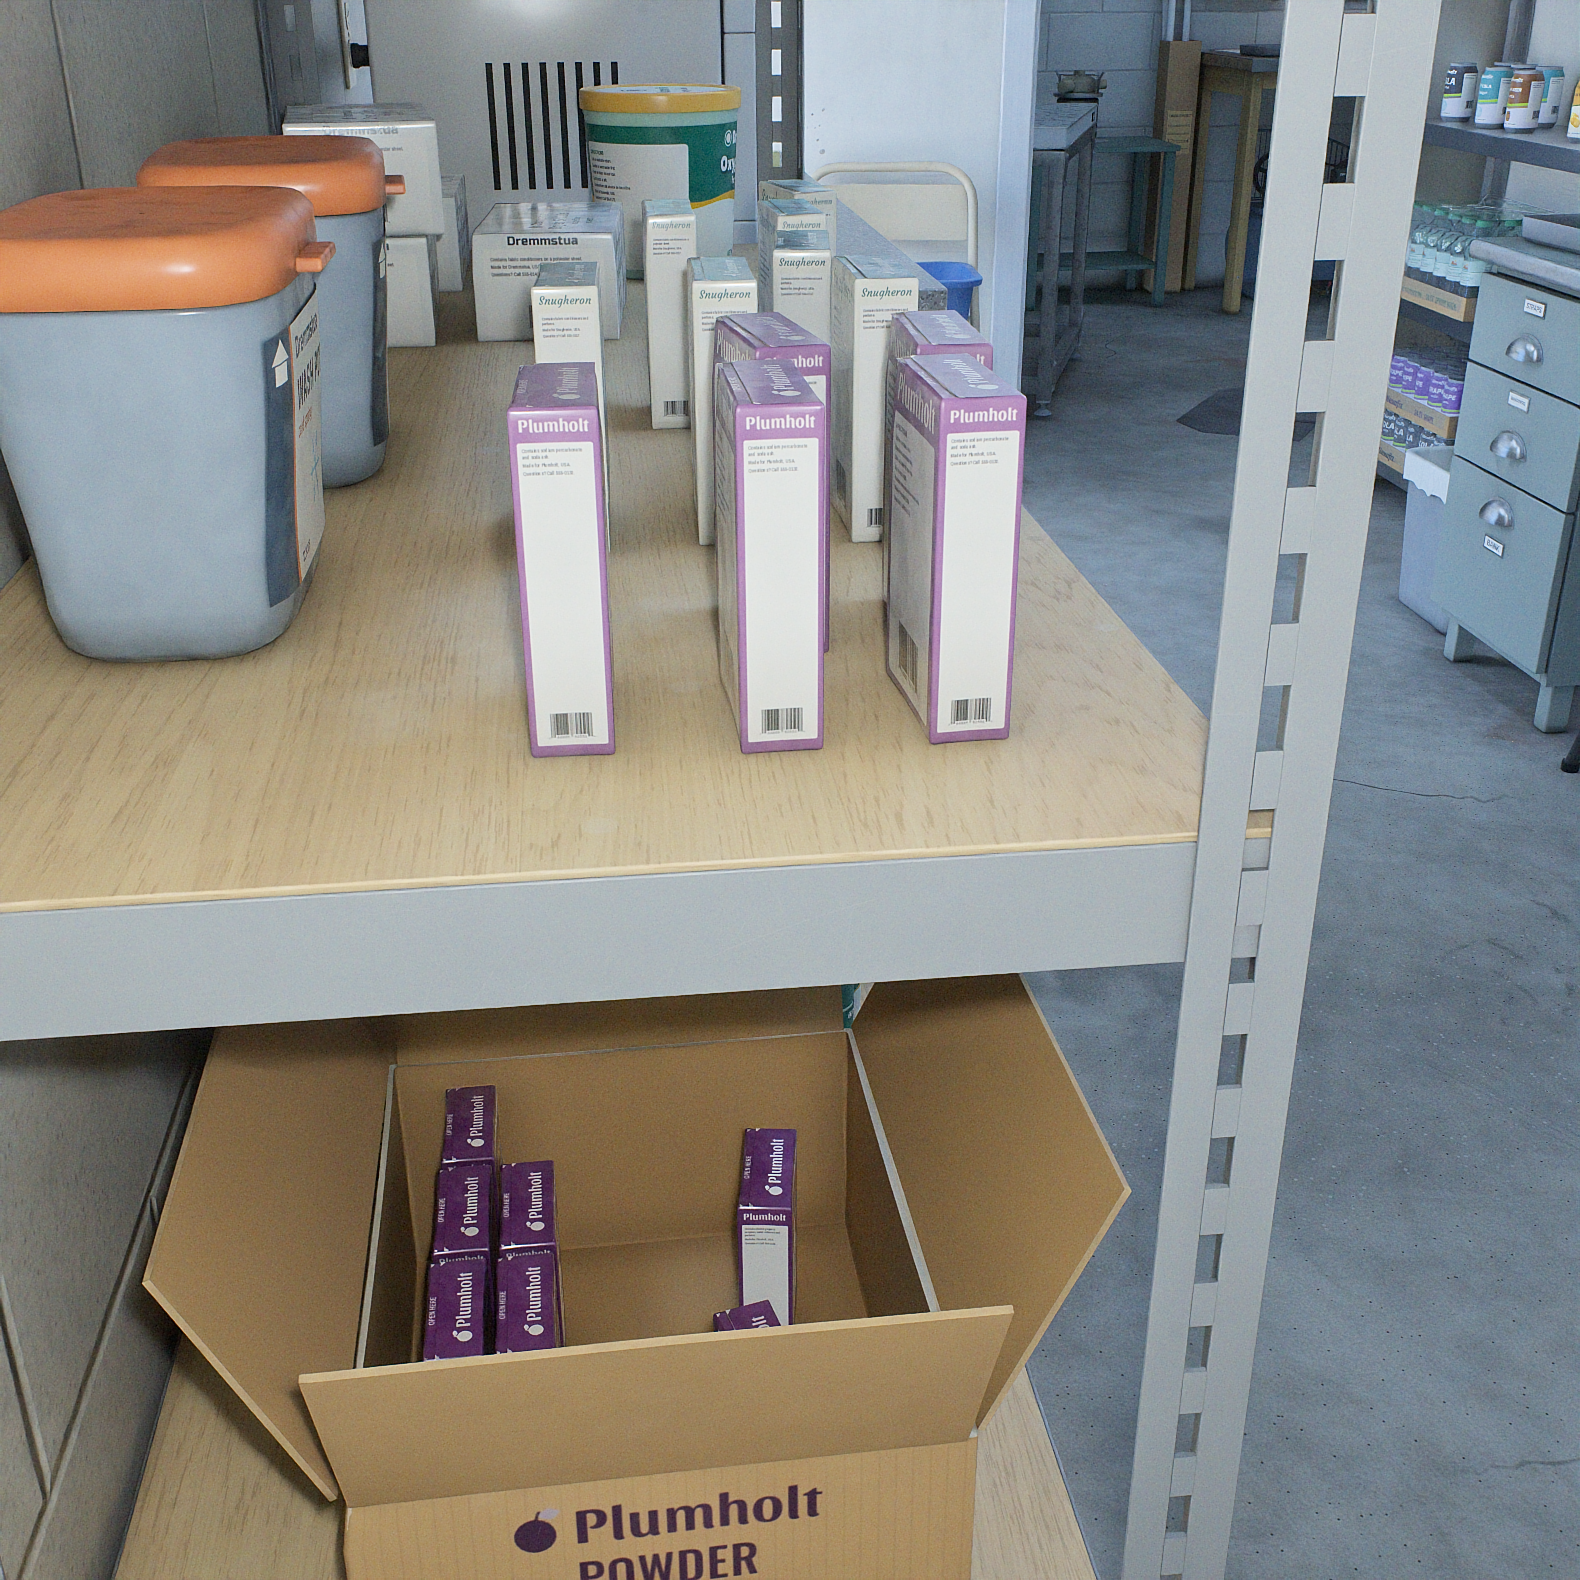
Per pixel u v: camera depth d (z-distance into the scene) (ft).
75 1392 2.572
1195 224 22.768
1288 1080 1.795
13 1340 2.326
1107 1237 5.977
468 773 1.812
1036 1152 2.396
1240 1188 1.847
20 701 1.996
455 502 2.729
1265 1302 5.685
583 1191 3.239
